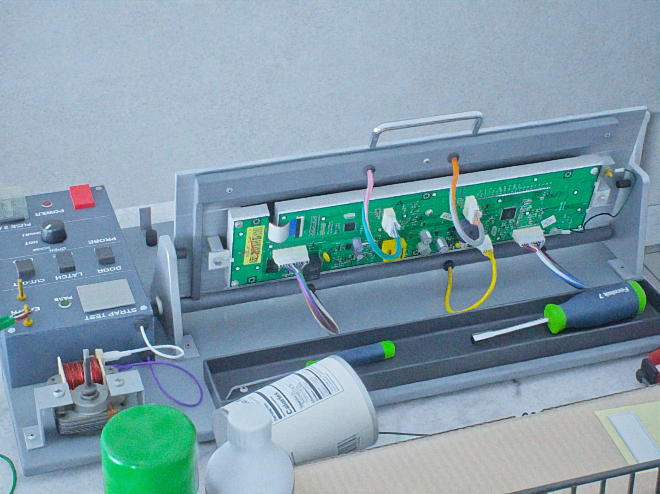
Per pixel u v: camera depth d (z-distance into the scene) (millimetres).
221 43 2508
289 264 1207
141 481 869
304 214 1193
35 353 1166
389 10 2587
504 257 1348
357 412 1080
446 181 1232
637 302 1267
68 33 2398
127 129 2540
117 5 2400
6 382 1186
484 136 1221
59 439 1124
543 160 1276
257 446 931
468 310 1258
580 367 1258
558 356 1239
